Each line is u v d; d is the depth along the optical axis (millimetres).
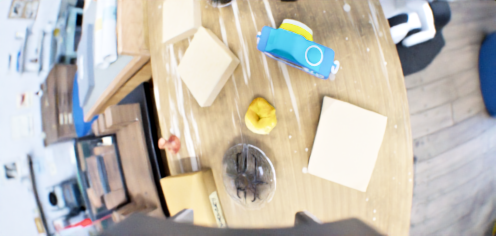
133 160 469
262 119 264
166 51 377
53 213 1335
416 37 471
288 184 269
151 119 441
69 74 1525
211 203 312
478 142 397
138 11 420
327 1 213
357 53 203
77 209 1525
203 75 297
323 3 217
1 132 806
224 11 297
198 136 348
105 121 404
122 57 489
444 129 598
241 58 289
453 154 551
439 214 593
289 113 260
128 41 385
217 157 330
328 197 238
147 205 459
